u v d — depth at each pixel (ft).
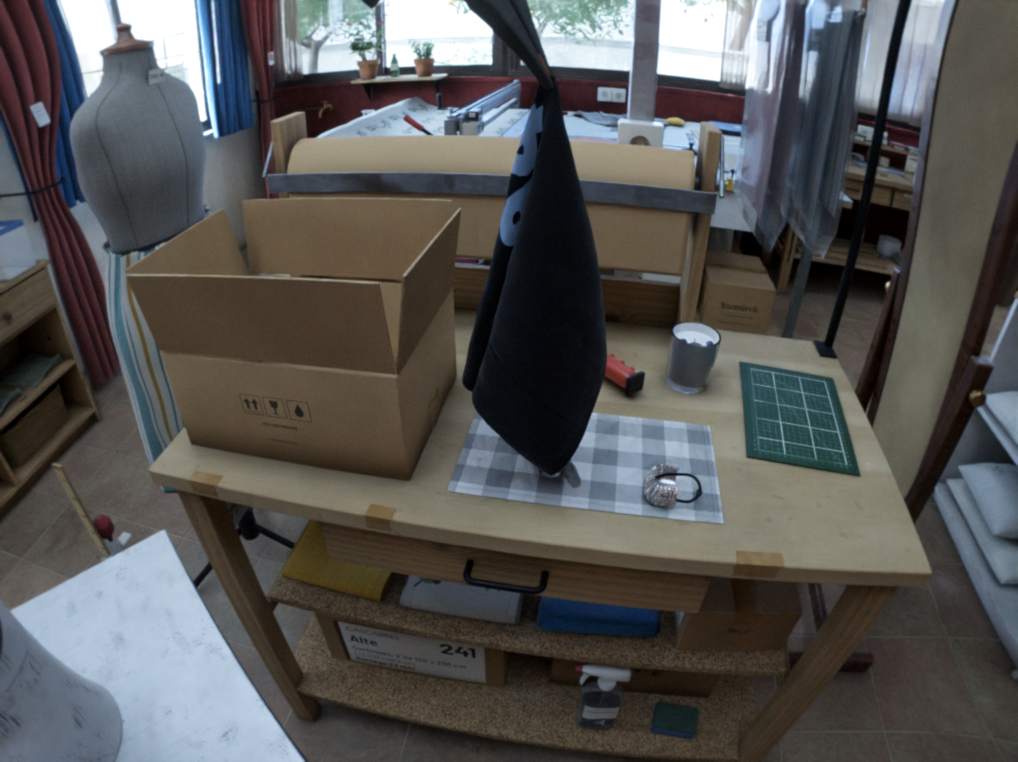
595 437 2.797
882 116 2.659
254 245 3.005
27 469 6.110
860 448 2.709
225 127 10.618
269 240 2.976
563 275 1.923
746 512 2.381
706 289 8.205
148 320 2.281
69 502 6.042
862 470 2.572
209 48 9.529
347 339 2.149
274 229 2.941
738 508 2.402
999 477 5.078
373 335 2.112
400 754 4.026
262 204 2.884
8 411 5.778
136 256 3.390
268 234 2.960
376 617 3.363
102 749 1.299
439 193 3.124
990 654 4.370
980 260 2.625
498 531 2.318
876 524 2.278
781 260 10.613
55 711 1.182
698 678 3.693
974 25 2.469
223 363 2.372
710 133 2.748
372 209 2.803
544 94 1.705
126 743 1.372
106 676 1.544
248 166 12.566
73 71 6.518
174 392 2.537
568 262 1.912
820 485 2.500
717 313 8.191
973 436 5.645
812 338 9.441
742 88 10.347
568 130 9.243
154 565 1.959
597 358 2.185
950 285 2.991
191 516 2.825
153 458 4.153
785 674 3.026
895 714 4.022
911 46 8.878
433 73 11.538
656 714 3.658
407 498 2.464
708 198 2.846
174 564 1.974
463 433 2.826
